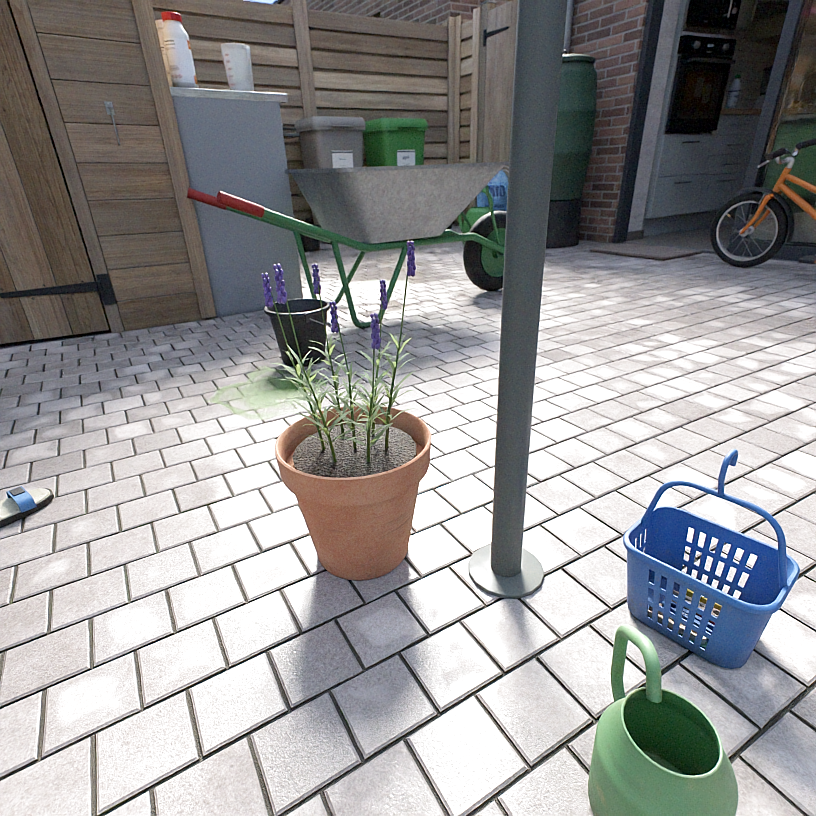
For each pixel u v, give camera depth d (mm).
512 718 612
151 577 843
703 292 2514
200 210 2185
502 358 670
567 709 620
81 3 1792
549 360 1718
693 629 666
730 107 4584
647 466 1103
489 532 916
